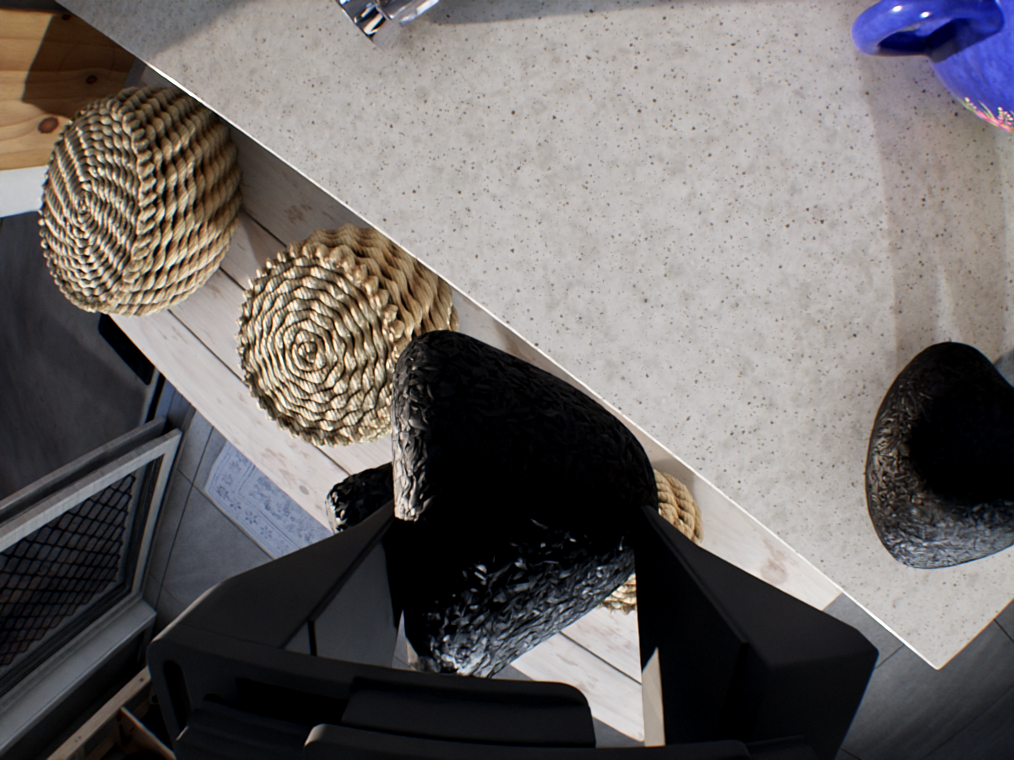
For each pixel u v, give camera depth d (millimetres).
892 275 223
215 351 498
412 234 277
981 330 215
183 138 366
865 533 257
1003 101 132
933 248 214
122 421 1635
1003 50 113
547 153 251
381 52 255
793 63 210
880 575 260
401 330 346
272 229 448
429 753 53
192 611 73
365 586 104
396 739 54
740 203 235
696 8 214
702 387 261
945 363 192
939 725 1191
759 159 227
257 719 62
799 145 220
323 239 365
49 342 1673
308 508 516
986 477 162
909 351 229
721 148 230
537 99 245
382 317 347
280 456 508
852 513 257
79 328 1594
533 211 260
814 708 70
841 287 232
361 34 254
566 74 238
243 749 55
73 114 480
